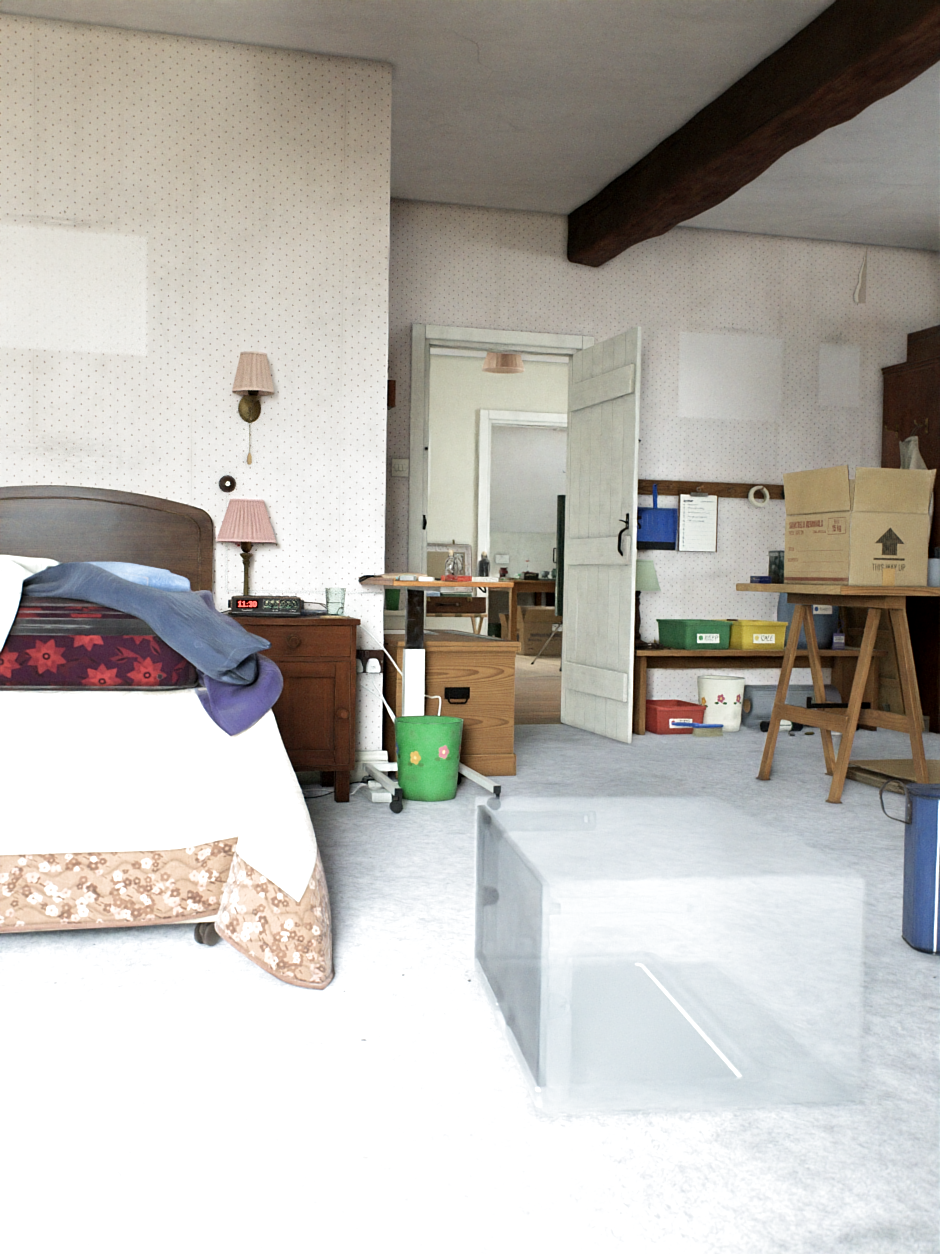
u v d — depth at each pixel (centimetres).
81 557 424.1
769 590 467.1
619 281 649.1
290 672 412.8
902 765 485.6
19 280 423.4
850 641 680.9
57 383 428.0
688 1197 156.3
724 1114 180.8
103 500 424.7
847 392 686.6
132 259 432.6
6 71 419.4
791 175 570.9
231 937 239.1
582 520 629.7
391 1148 168.2
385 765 451.3
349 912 284.7
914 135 517.1
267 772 246.8
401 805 402.8
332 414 453.1
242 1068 194.4
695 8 405.5
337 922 276.4
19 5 412.0
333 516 454.9
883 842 371.7
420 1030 211.9
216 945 257.9
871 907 297.2
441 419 930.1
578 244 623.5
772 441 676.1
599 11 408.9
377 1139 170.8
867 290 687.0
